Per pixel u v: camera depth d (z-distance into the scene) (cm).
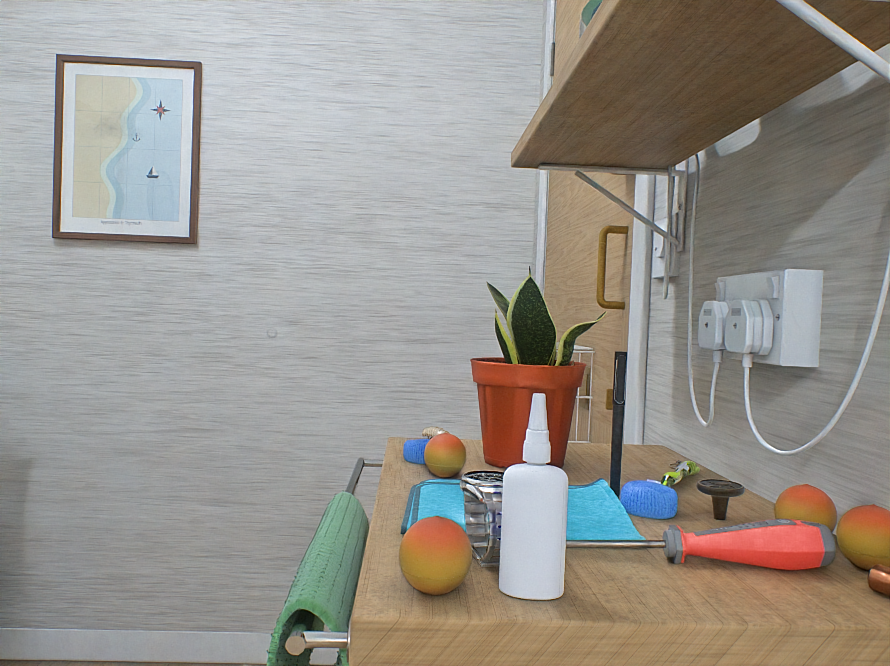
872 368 56.5
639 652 40.8
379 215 220.1
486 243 221.8
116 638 219.5
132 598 220.3
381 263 220.6
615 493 68.7
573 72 60.8
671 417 99.6
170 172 215.5
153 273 217.7
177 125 215.2
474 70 220.1
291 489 221.4
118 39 215.2
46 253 216.1
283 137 218.2
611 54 56.1
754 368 76.0
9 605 218.7
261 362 219.9
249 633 221.3
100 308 217.3
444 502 63.9
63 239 216.2
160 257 217.6
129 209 215.3
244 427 220.2
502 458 81.4
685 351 95.4
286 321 219.8
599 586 46.2
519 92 220.8
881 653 41.4
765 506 68.7
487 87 220.4
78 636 219.0
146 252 217.4
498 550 47.6
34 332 216.7
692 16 48.7
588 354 148.1
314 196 219.1
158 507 219.8
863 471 57.2
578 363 86.8
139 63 213.1
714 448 85.2
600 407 137.2
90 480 218.7
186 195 215.9
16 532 218.2
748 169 79.1
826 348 62.9
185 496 220.0
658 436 104.5
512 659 40.5
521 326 81.2
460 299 221.9
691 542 51.0
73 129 213.9
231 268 218.6
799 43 52.6
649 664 40.9
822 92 65.0
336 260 219.9
